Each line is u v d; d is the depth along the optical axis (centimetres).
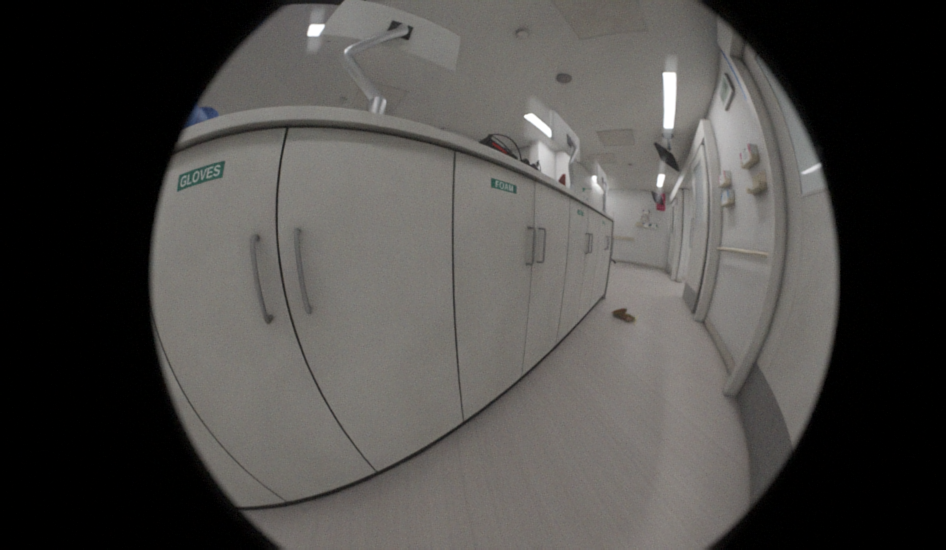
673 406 64.3
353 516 20.6
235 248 13.4
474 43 94.3
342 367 31.7
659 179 370.3
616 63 91.1
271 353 19.7
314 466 22.0
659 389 79.4
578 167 396.5
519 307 78.4
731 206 92.5
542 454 57.1
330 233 27.5
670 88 88.7
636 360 110.4
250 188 13.5
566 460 52.8
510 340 78.1
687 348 110.5
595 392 88.5
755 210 53.2
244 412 11.6
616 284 314.3
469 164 47.6
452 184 45.3
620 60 85.0
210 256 9.0
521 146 347.2
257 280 16.2
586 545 17.1
